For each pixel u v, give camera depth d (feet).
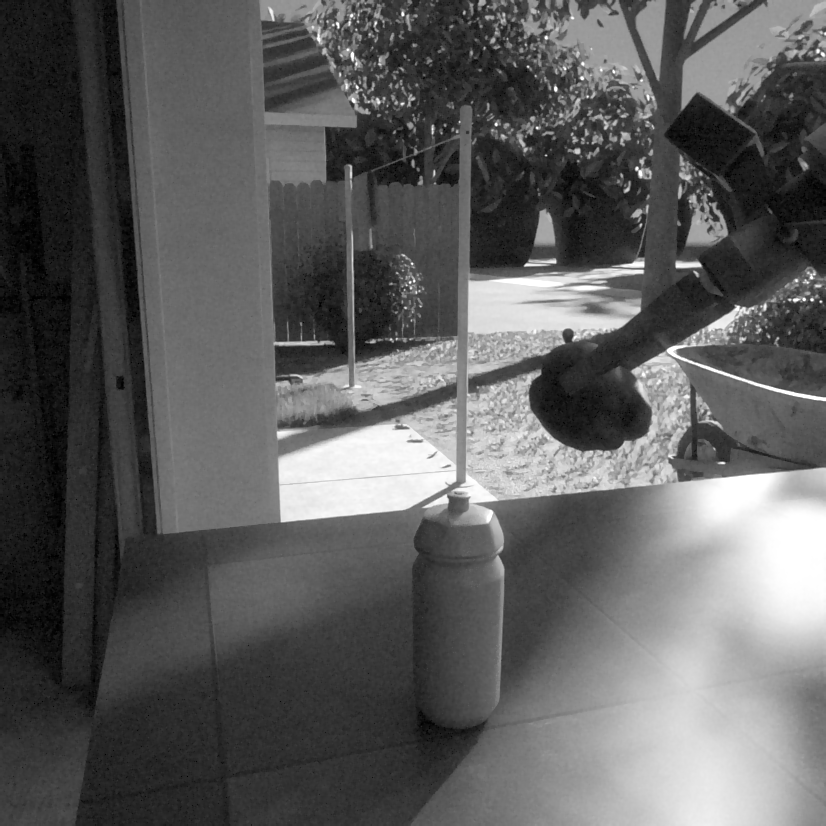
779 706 2.131
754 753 1.935
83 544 6.216
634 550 3.217
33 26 7.284
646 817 1.720
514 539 3.339
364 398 18.314
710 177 1.708
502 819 1.715
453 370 22.478
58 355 7.636
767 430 7.917
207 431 5.415
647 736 2.003
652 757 1.921
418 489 11.540
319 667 2.332
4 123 7.384
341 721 2.068
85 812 1.738
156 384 5.159
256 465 5.560
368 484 11.784
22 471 7.771
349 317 19.366
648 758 1.917
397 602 2.754
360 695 2.187
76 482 6.123
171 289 5.156
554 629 2.559
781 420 7.615
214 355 5.320
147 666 2.339
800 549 3.225
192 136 4.997
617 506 3.756
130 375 5.372
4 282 7.666
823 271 1.555
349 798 1.780
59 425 7.774
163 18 4.813
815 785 1.821
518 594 2.815
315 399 17.155
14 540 7.888
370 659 2.376
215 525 5.570
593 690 2.209
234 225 5.179
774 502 3.810
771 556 3.153
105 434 6.175
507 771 1.871
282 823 1.704
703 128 1.572
